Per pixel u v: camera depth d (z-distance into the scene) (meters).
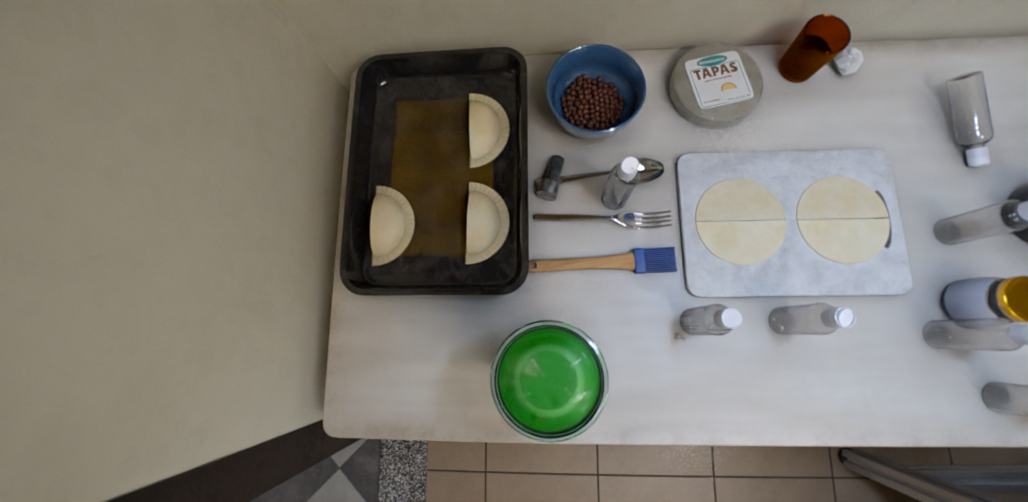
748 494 1.201
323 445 0.690
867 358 0.556
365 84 0.667
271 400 0.567
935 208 0.587
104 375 0.348
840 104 0.629
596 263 0.604
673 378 0.573
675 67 0.664
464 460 1.287
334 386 0.610
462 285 0.618
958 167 0.595
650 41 0.672
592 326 0.596
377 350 0.615
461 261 0.629
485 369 0.597
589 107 0.644
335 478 1.308
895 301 0.567
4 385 0.281
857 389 0.550
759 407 0.556
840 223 0.582
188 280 0.437
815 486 1.190
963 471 0.974
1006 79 0.614
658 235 0.614
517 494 1.255
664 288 0.598
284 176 0.606
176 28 0.424
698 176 0.615
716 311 0.485
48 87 0.310
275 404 0.575
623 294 0.601
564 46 0.685
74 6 0.328
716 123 0.622
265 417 0.554
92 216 0.341
